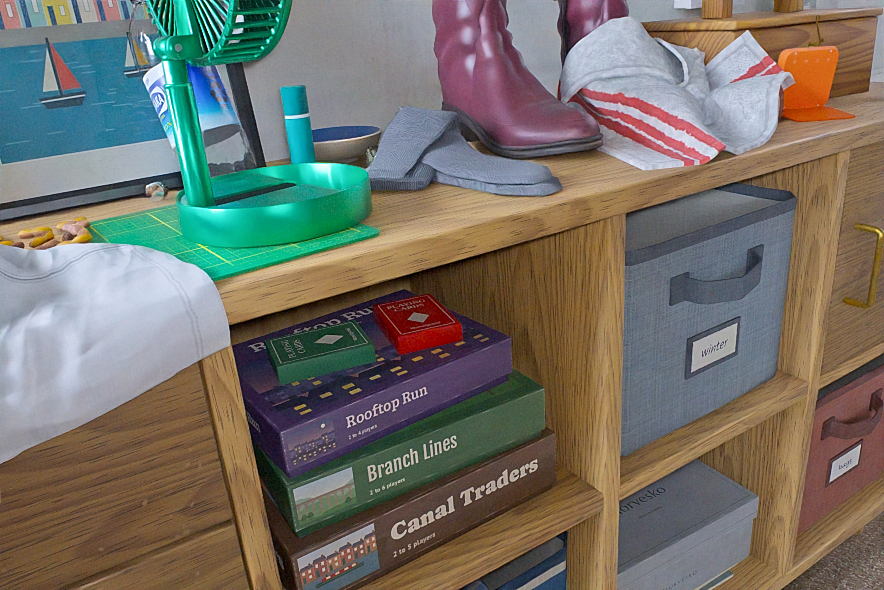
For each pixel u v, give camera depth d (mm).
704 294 763
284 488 595
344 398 617
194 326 443
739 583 1044
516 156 756
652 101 754
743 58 878
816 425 1051
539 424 722
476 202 607
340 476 615
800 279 904
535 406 712
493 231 559
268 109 873
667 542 942
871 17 997
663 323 775
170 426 472
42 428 407
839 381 1276
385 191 669
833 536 1116
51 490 441
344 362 666
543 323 767
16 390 391
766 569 1065
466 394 696
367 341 677
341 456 625
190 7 493
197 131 517
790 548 1036
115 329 419
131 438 460
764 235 834
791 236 864
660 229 1055
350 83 921
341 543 621
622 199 627
